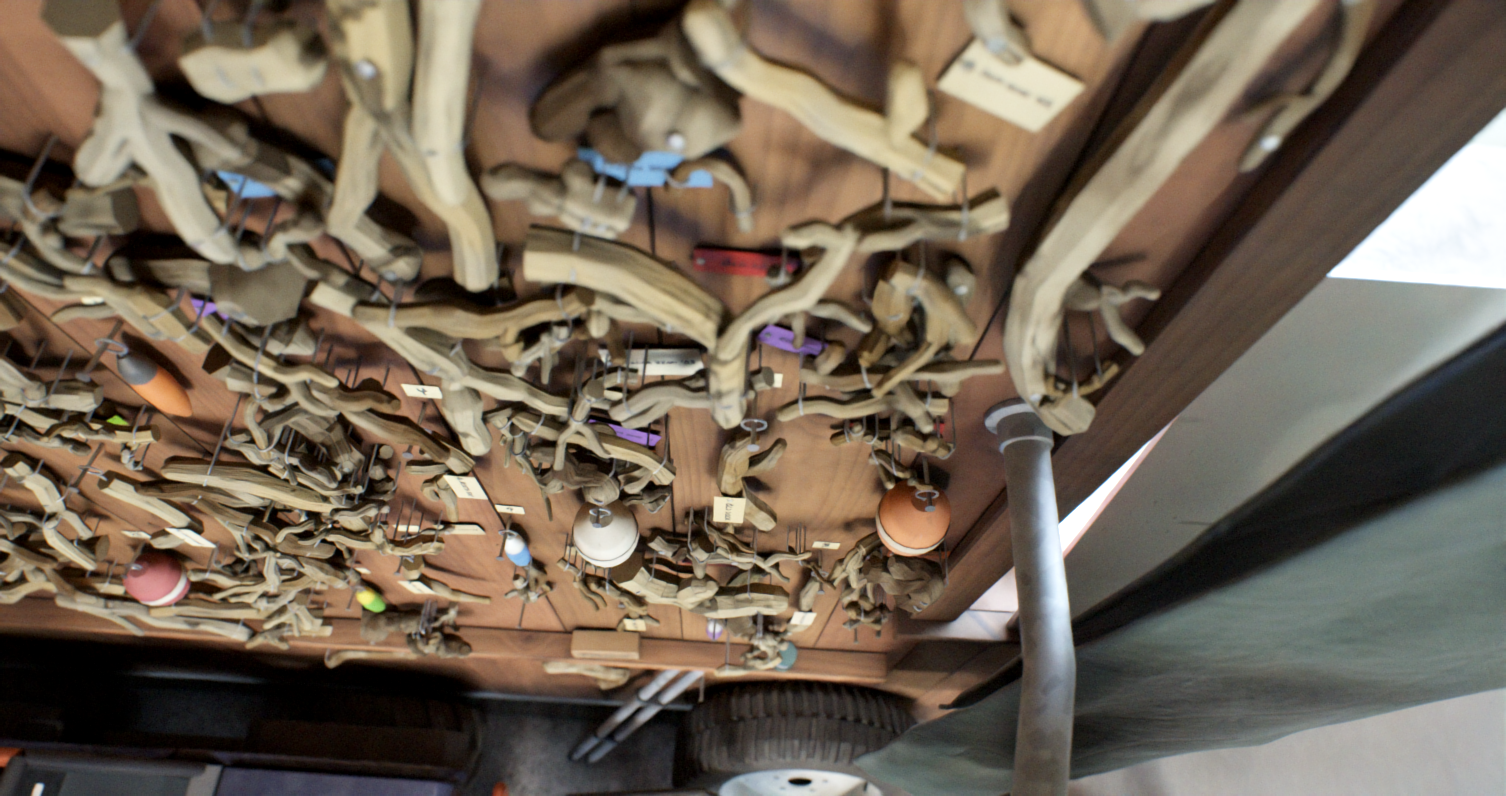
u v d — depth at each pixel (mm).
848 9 378
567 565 991
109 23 349
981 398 680
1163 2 289
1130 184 395
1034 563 626
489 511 970
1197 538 516
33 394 655
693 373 659
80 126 468
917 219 427
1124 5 291
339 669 1952
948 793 1429
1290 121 390
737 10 382
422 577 1128
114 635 1740
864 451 777
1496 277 2595
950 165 403
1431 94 379
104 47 352
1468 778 855
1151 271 529
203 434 824
